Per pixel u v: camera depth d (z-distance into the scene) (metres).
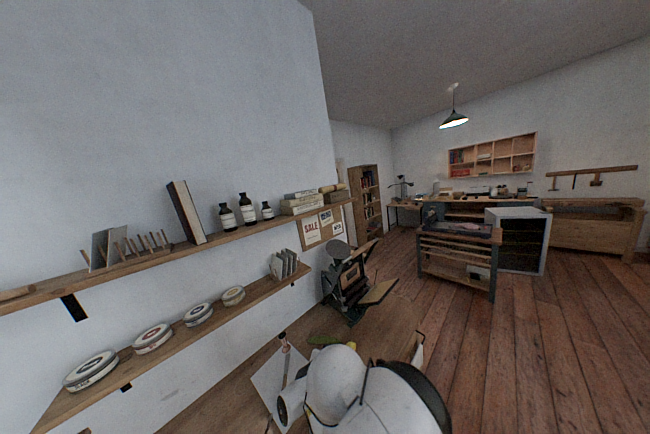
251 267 0.827
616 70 1.963
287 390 0.482
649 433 0.866
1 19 0.394
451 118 2.259
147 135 0.563
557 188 2.512
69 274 0.463
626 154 2.055
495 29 1.358
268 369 0.769
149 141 0.567
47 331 0.458
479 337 1.456
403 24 1.168
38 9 0.423
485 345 1.388
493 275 1.691
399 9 1.053
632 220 1.927
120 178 0.529
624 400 0.986
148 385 0.600
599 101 2.090
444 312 1.752
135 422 0.583
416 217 4.279
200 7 0.637
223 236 0.615
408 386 0.229
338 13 1.015
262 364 0.796
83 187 0.484
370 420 0.199
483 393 1.110
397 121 3.524
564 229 2.295
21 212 0.423
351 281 1.040
